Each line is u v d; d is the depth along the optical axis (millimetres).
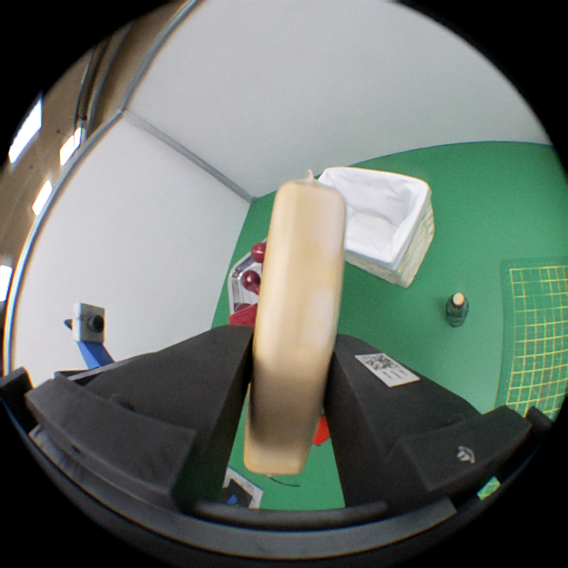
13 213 1137
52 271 353
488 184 300
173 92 409
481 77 145
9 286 1560
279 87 397
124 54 1059
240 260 727
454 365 273
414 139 434
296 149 599
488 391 210
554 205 154
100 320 157
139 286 567
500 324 235
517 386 169
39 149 1093
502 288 247
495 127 246
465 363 260
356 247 320
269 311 74
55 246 358
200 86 399
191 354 64
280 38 253
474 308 280
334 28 203
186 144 627
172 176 637
